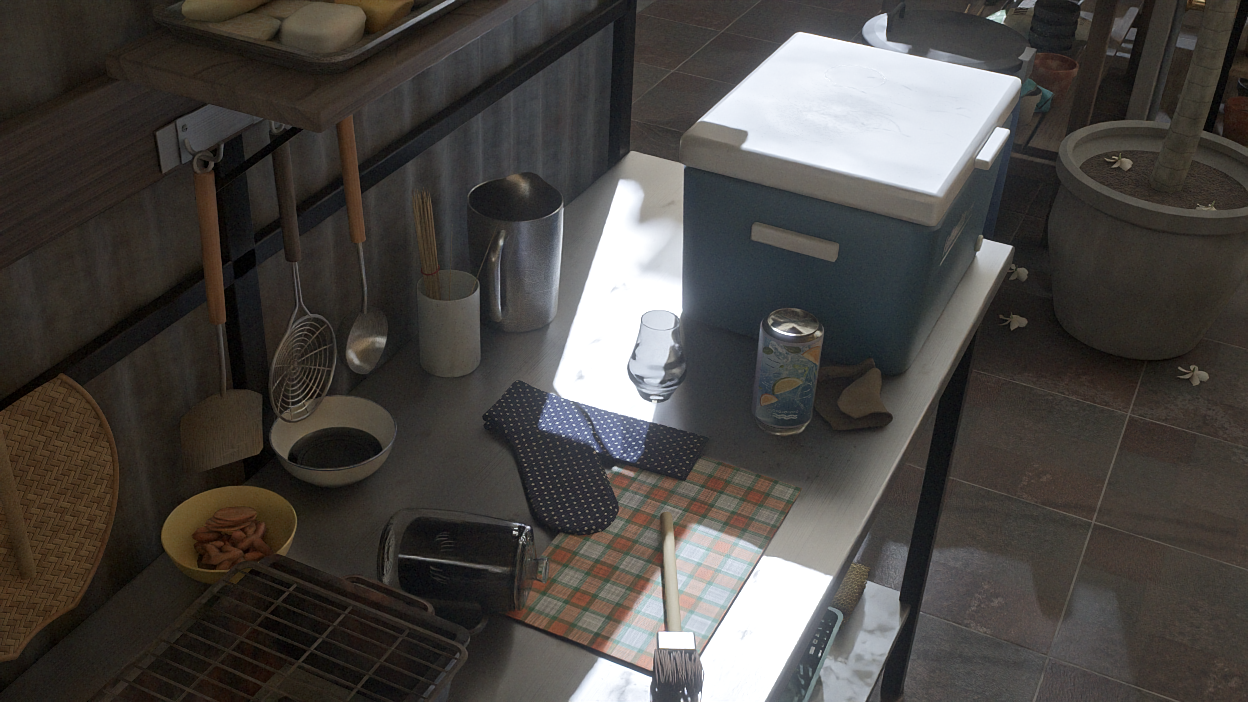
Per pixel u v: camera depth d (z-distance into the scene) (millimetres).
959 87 1725
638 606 1294
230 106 1056
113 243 1199
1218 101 3719
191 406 1348
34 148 1053
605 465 1470
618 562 1343
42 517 1137
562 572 1328
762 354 1480
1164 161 3086
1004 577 2576
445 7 1171
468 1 1216
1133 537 2685
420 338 1582
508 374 1599
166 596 1284
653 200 1965
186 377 1328
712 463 1475
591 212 1928
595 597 1302
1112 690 2356
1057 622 2485
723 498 1428
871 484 1462
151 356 1276
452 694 1201
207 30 1077
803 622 1291
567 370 1611
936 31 3188
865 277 1565
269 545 1333
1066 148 3145
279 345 1365
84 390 1136
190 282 1272
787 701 2035
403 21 1110
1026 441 2924
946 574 2576
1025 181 3931
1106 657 2419
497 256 1563
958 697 2329
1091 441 2934
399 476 1440
